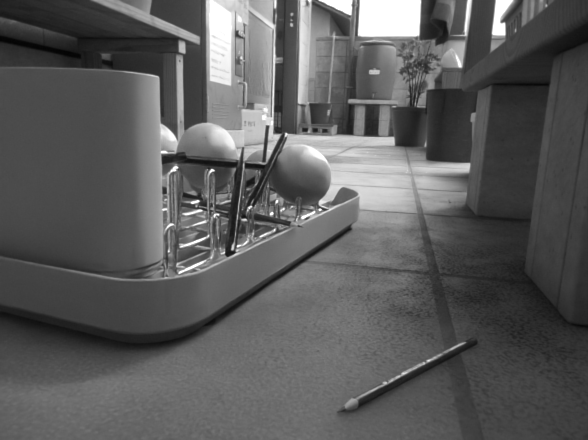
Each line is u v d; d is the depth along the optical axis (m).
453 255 0.485
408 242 0.537
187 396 0.225
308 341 0.285
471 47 2.104
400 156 2.068
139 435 0.196
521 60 0.443
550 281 0.362
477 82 0.672
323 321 0.314
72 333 0.286
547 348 0.285
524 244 0.546
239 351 0.270
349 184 1.041
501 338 0.298
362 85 5.750
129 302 0.258
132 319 0.260
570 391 0.241
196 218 0.526
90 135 0.278
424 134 3.100
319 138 4.223
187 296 0.269
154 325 0.263
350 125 6.355
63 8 1.223
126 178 0.288
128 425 0.202
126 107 0.280
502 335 0.303
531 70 0.515
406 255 0.480
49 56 1.593
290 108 5.282
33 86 0.277
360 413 0.216
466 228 0.622
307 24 5.599
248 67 3.671
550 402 0.230
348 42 6.165
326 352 0.272
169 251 0.363
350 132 6.372
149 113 0.294
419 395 0.232
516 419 0.216
